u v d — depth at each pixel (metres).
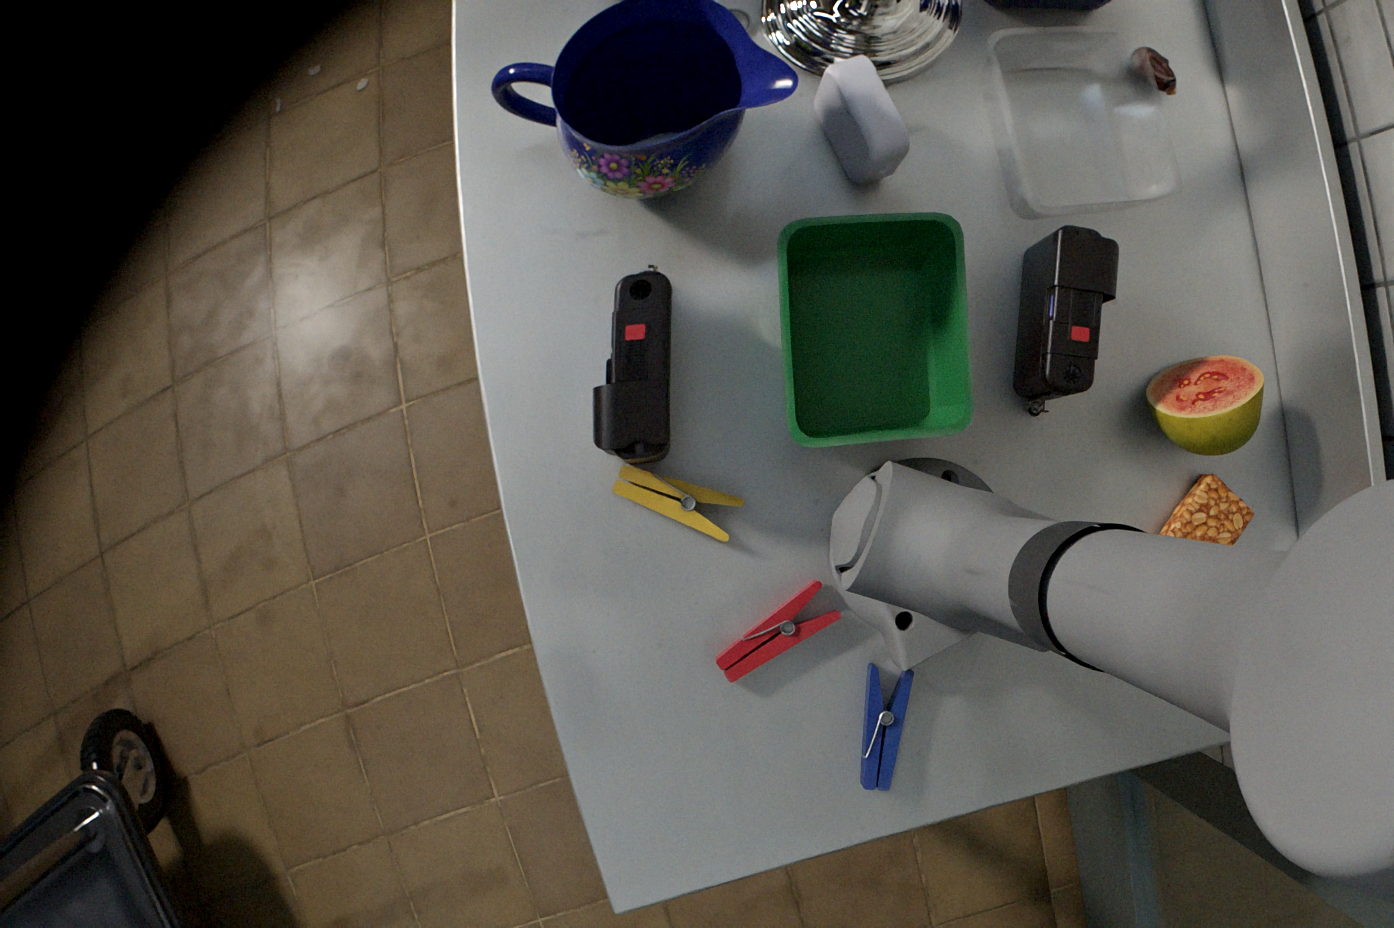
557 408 0.459
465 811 1.283
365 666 1.157
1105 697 0.632
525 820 1.322
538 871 1.353
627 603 0.512
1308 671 0.150
